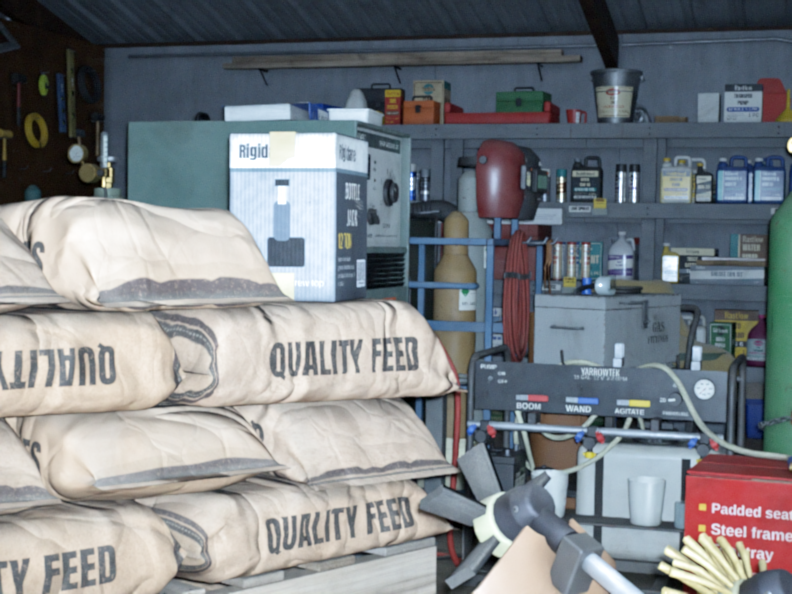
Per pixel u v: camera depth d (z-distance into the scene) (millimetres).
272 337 2290
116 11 9355
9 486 1963
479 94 9092
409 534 2556
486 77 9074
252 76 9559
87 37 9884
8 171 8743
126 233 2119
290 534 2338
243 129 4160
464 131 8513
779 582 1803
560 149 8947
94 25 9643
